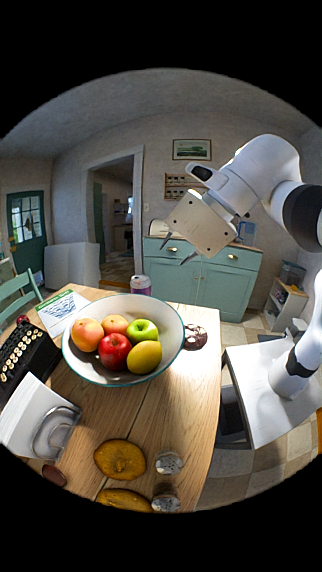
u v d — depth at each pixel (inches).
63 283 69.19
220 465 10.56
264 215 45.37
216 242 9.02
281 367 10.93
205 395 8.39
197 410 7.29
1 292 13.34
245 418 8.69
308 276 39.31
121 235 163.86
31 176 38.97
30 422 1.97
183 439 5.26
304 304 39.74
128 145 41.58
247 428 7.58
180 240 47.14
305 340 8.49
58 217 72.23
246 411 9.13
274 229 46.61
